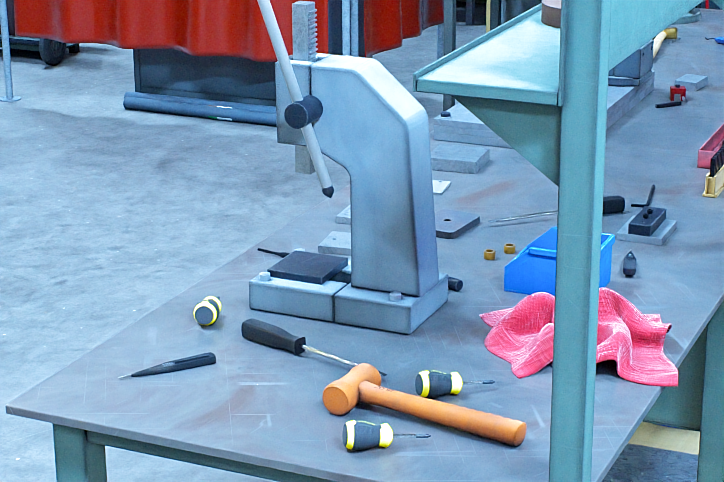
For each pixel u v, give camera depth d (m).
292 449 1.986
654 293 2.481
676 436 3.582
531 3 7.483
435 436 2.018
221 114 6.993
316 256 2.480
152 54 7.232
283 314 2.410
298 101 2.278
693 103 3.587
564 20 1.680
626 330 2.231
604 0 1.676
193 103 7.151
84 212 5.817
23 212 5.822
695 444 3.543
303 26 2.322
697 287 2.504
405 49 8.344
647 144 3.274
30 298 5.008
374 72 2.311
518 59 1.854
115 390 2.155
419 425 2.048
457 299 2.463
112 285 5.111
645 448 3.470
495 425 1.991
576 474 1.842
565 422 1.828
